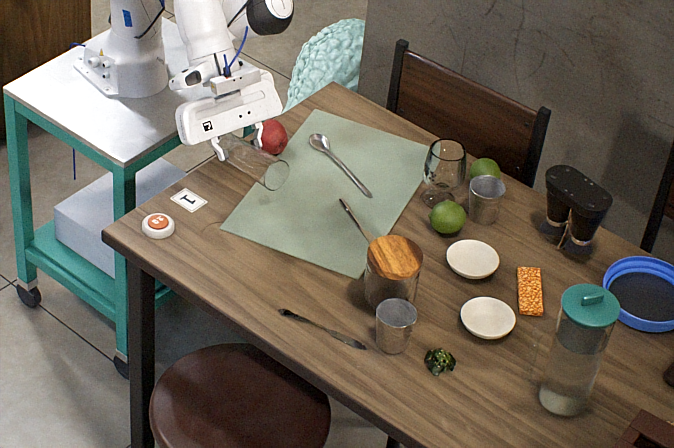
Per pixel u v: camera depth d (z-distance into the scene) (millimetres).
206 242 2598
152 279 2693
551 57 3081
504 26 3138
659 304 2506
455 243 2584
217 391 2666
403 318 2407
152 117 2974
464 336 2433
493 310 2471
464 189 2755
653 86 2916
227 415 2619
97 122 2951
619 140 3049
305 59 3962
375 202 2706
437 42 3306
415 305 2490
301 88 3937
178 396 2653
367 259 2420
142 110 2992
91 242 3221
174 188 2717
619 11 2892
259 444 2567
